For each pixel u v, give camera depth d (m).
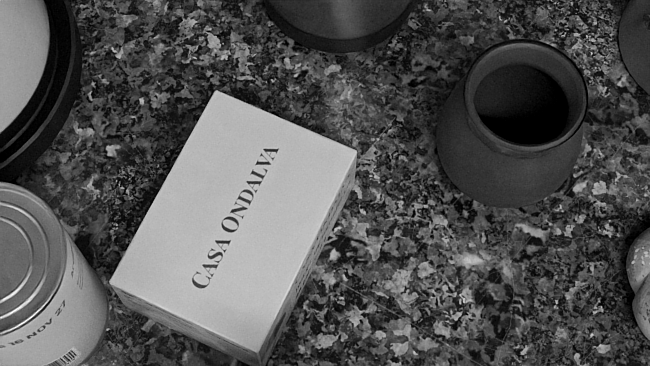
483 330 0.592
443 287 0.600
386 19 0.625
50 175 0.622
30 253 0.495
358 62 0.649
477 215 0.615
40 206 0.503
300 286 0.584
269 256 0.554
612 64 0.649
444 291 0.600
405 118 0.636
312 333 0.591
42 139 0.614
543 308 0.597
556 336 0.591
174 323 0.571
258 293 0.547
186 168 0.571
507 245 0.609
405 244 0.609
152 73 0.646
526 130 0.619
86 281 0.538
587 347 0.589
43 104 0.623
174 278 0.550
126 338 0.589
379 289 0.600
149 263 0.552
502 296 0.599
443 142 0.573
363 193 0.620
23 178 0.622
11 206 0.503
